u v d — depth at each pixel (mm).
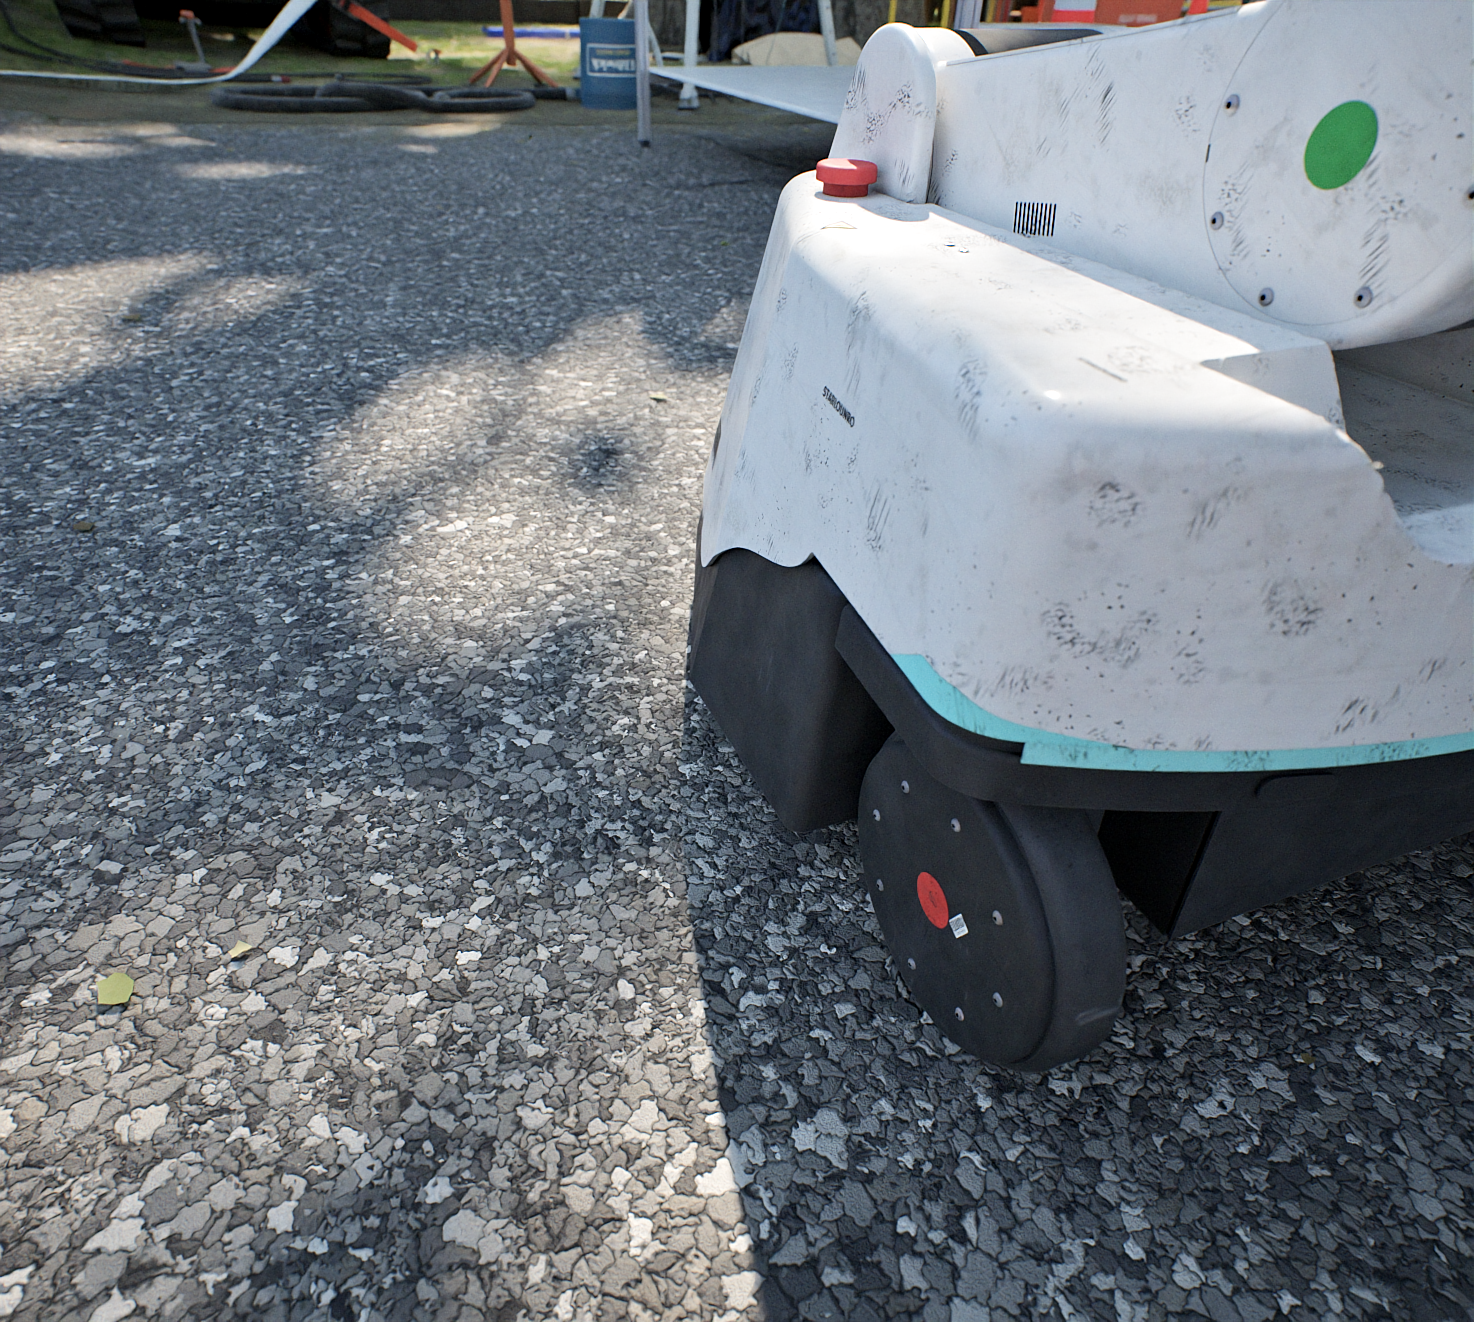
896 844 555
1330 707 404
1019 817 459
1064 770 426
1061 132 541
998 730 412
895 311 458
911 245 540
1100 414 347
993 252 531
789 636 594
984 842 467
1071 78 527
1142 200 499
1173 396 353
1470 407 576
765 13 6417
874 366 469
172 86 3977
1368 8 390
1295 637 384
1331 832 560
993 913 471
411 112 3872
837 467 512
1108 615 378
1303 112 416
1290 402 402
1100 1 4608
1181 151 473
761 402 622
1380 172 393
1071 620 381
